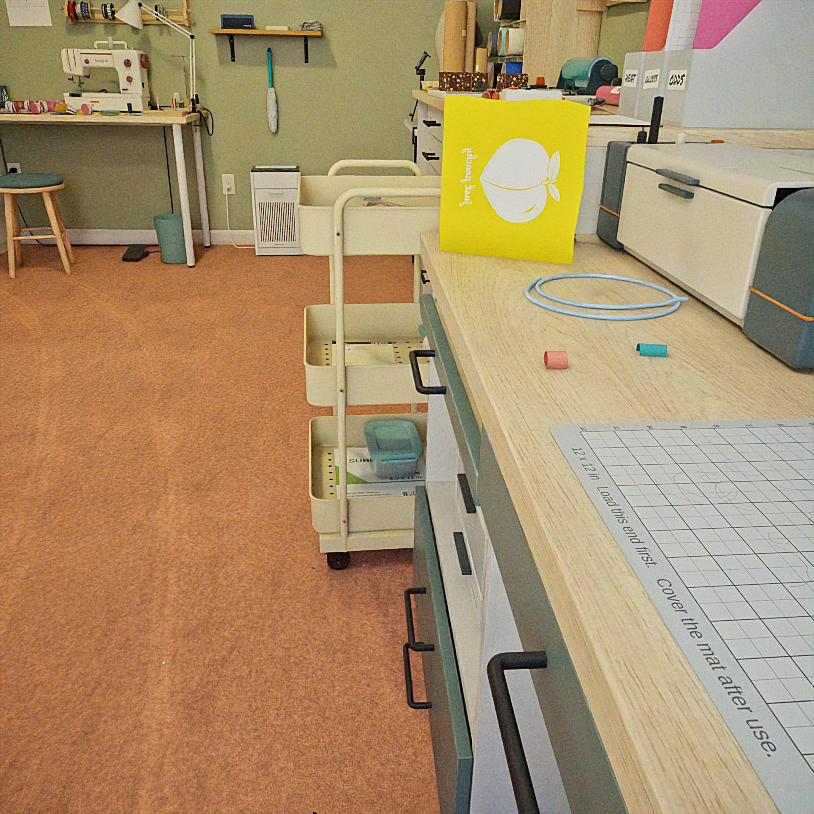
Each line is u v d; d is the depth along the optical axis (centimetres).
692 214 82.9
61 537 167.3
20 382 247.7
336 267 127.6
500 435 55.0
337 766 113.7
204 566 158.5
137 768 112.8
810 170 75.2
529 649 47.0
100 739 117.5
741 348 70.9
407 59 409.3
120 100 376.5
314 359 163.2
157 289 353.0
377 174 434.3
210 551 163.4
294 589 152.1
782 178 69.8
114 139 416.8
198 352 276.5
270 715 122.4
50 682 128.1
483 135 98.3
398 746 117.3
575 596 37.0
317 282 369.6
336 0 394.8
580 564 39.3
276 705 124.4
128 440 210.9
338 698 126.0
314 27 390.3
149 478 191.8
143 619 143.1
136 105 377.7
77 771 112.1
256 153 424.9
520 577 49.4
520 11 267.2
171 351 277.0
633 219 100.3
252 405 234.2
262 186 402.2
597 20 257.2
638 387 61.7
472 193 101.8
